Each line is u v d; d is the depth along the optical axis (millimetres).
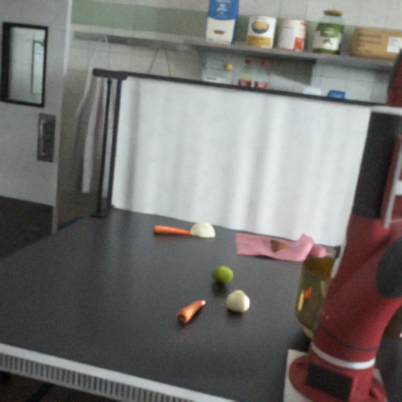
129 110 2289
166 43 3027
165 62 3063
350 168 2121
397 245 935
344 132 2097
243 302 1380
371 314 936
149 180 2326
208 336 1235
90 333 1175
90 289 1421
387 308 932
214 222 2304
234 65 2964
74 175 3308
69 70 3230
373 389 1016
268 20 2664
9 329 1145
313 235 2209
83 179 3254
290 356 1153
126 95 2278
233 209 2261
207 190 2276
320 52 2625
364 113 2063
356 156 2105
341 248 995
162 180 2320
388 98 1083
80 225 2027
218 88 2177
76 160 3287
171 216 2342
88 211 3388
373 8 2723
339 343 974
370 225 944
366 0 2724
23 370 1053
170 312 1341
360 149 2095
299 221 2205
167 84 2223
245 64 2947
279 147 2169
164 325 1262
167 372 1054
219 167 2244
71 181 3317
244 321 1345
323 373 996
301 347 1241
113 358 1081
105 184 3235
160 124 2266
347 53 2799
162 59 3064
